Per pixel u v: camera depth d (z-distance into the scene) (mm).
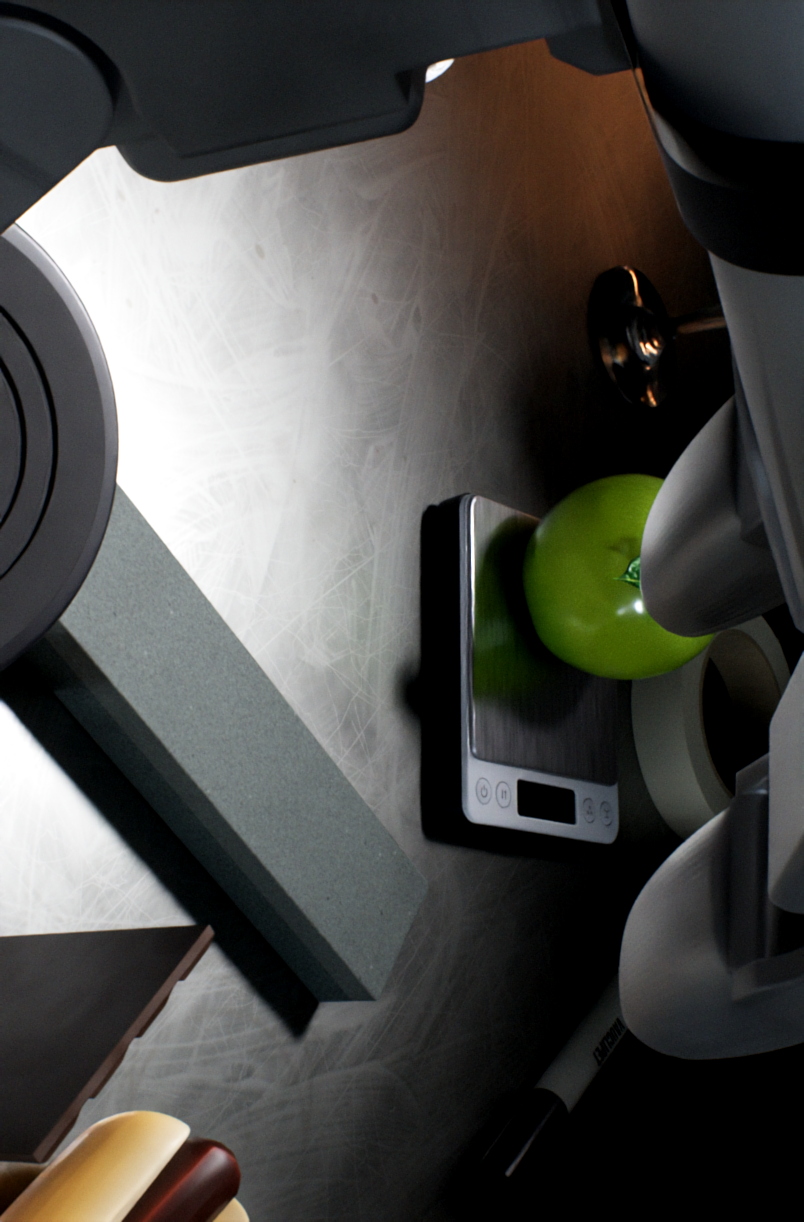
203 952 434
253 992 618
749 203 102
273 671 648
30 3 128
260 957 623
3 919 541
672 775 822
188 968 428
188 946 430
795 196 101
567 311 835
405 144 754
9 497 413
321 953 618
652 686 826
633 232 893
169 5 127
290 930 615
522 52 835
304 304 689
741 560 229
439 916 702
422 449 734
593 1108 764
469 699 705
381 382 719
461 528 721
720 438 230
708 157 110
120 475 603
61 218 598
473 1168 691
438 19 126
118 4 128
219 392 646
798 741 171
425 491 732
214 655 588
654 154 921
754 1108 819
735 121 106
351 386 704
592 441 837
